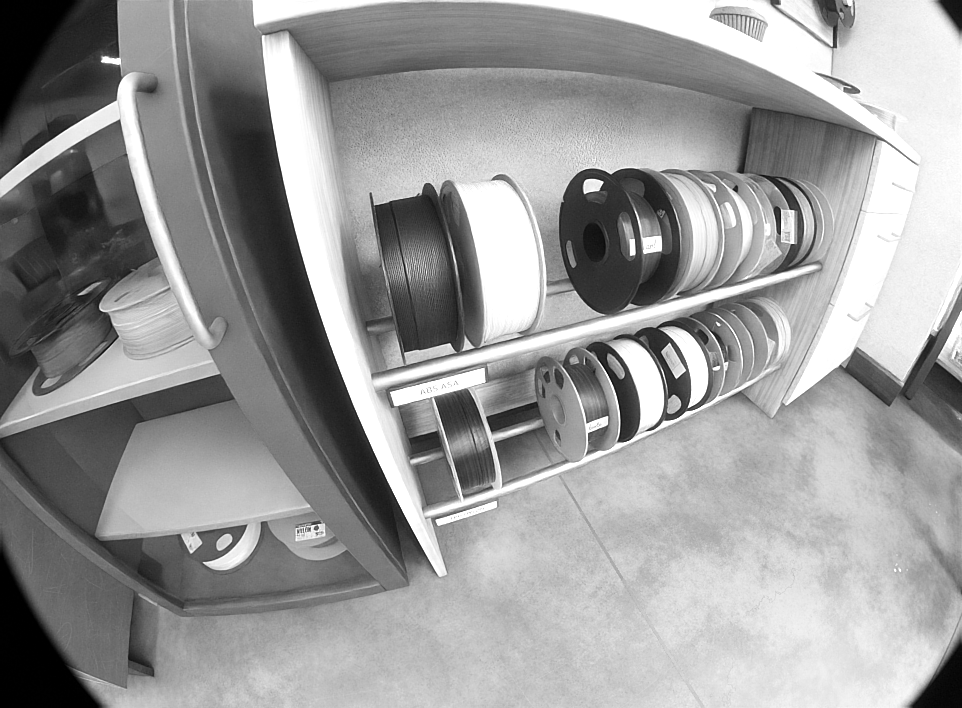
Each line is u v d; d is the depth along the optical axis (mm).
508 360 876
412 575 610
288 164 199
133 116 105
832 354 832
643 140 682
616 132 652
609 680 428
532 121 588
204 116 168
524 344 431
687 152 735
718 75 362
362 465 542
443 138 554
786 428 849
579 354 644
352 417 579
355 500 420
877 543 496
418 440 892
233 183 226
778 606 471
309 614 517
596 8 189
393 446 421
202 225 182
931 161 521
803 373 763
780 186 519
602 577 597
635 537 661
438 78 493
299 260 435
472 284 373
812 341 728
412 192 586
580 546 657
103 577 317
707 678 395
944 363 707
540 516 721
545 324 858
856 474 671
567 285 558
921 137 523
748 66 263
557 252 762
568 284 559
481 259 331
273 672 402
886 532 508
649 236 418
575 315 878
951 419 707
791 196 504
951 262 548
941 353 750
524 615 545
